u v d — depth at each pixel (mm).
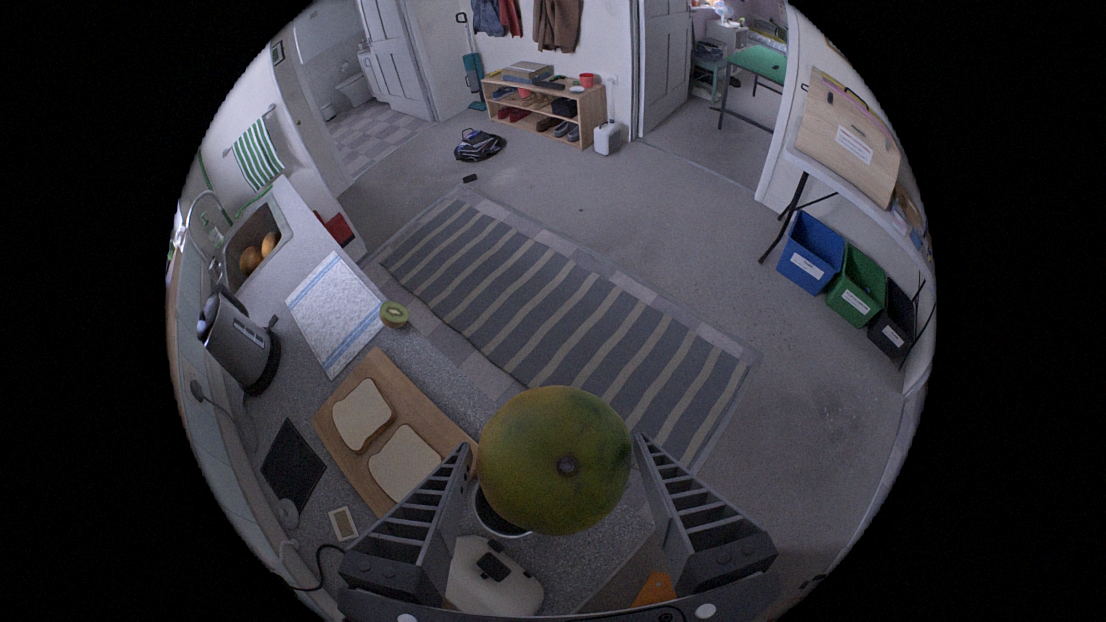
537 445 146
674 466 130
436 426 518
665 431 1342
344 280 735
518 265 1882
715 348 1503
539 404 160
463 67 2760
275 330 688
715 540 94
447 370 594
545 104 2401
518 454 145
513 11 2018
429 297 1825
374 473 466
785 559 914
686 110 2721
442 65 2582
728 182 2125
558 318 1683
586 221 2018
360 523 448
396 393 554
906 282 1304
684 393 1418
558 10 1711
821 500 1023
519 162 2417
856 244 1578
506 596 271
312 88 3379
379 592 72
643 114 2287
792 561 893
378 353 599
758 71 1829
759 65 1896
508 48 2410
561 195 2165
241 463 461
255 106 957
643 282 1747
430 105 3129
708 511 101
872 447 1061
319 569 378
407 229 2165
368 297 698
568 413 156
